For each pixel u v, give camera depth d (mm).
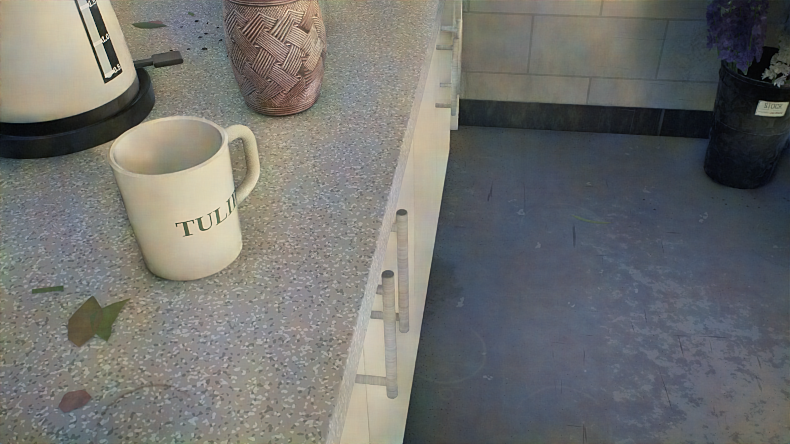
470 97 2451
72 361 480
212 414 444
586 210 2116
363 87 782
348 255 561
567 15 2239
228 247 543
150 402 453
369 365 850
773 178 2228
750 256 1942
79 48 658
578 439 1497
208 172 495
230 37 688
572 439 1498
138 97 736
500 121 2485
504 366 1655
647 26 2226
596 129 2453
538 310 1795
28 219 605
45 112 665
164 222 503
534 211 2117
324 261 556
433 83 1435
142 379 467
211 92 779
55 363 479
